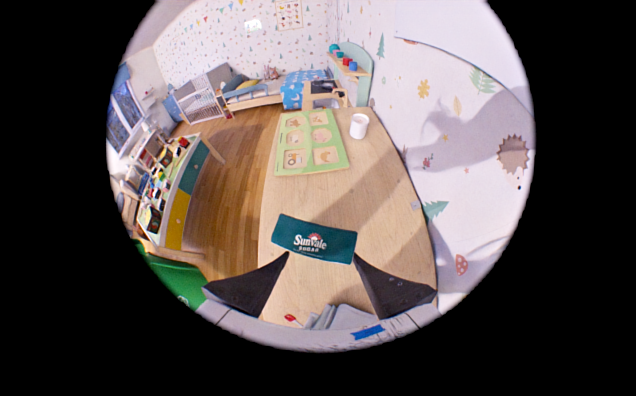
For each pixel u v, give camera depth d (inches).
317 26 58.59
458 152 5.98
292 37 62.64
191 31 35.56
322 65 79.30
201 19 32.93
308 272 6.50
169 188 16.20
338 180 12.90
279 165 14.05
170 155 23.42
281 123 19.47
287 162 14.58
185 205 19.36
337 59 28.14
